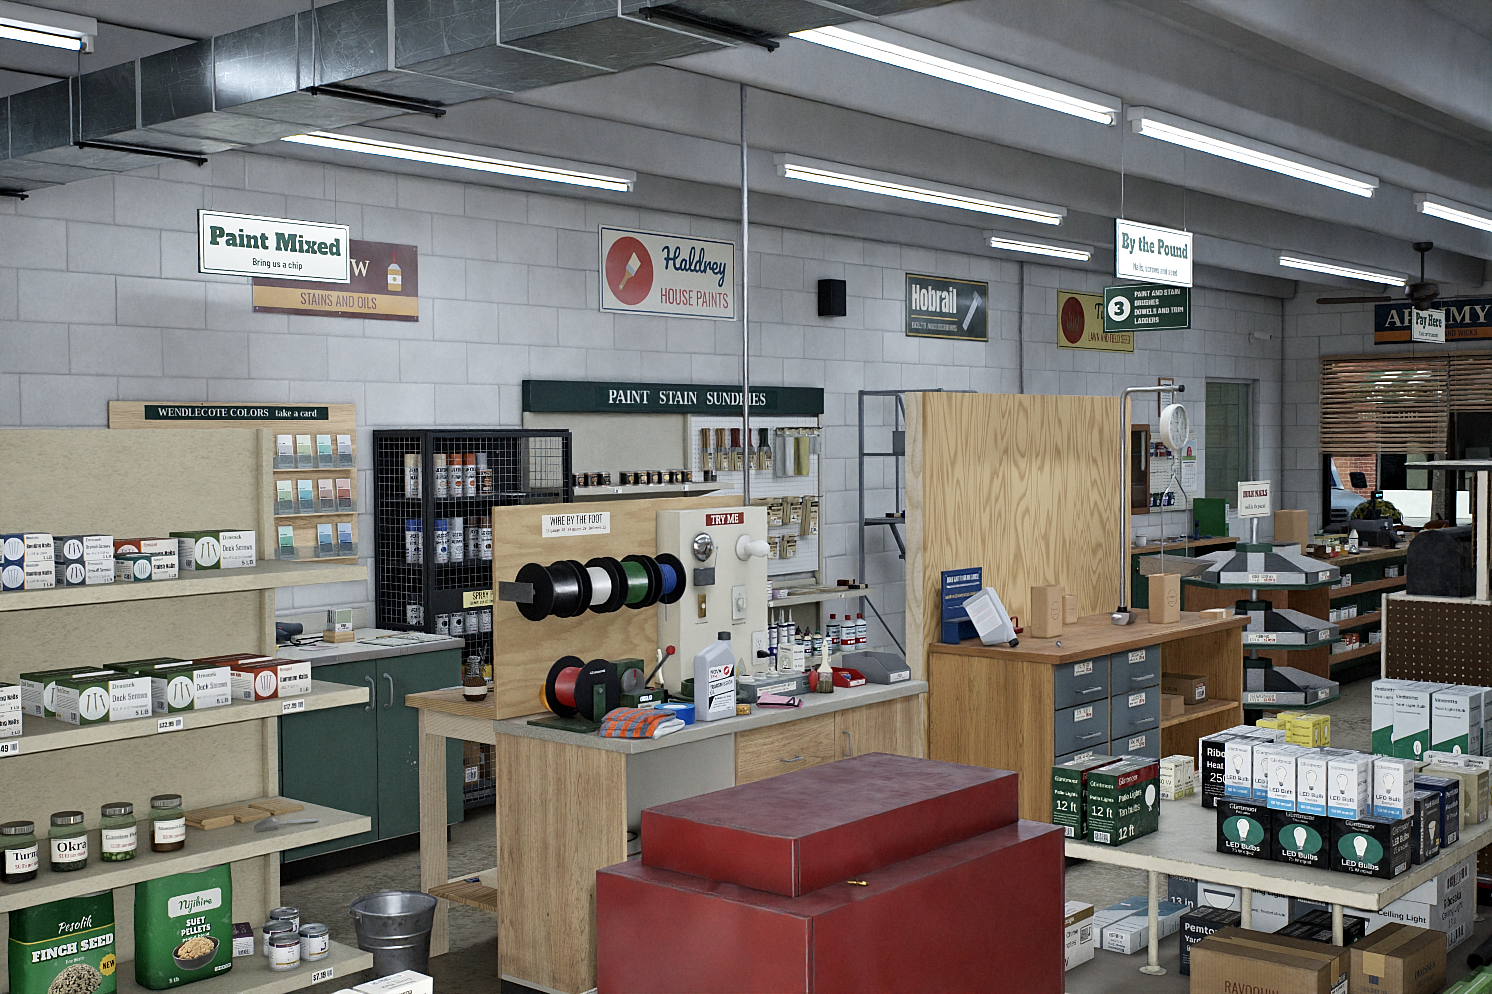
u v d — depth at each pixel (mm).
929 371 11227
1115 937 4139
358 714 6924
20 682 3801
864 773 2616
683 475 8925
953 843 2483
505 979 5230
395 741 7070
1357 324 15135
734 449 9598
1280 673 9160
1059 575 7876
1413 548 5451
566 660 5166
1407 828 3541
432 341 8048
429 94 4652
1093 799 3795
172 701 3785
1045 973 2555
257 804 4248
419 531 7662
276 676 3992
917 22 5114
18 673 3902
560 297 8671
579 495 8779
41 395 6582
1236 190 8760
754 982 2166
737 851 2258
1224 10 4907
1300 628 8996
